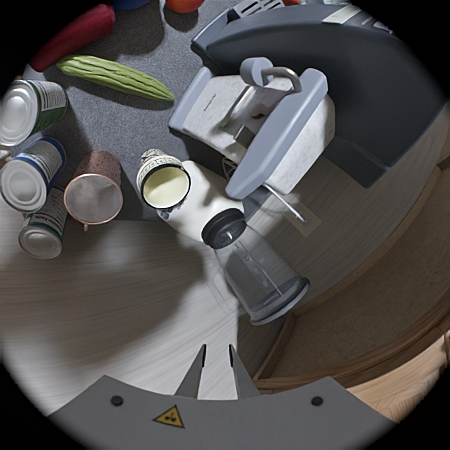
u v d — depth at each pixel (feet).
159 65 0.322
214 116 0.452
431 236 0.244
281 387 0.362
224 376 0.553
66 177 0.427
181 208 0.924
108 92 0.297
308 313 1.066
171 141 0.725
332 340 0.505
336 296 0.918
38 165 0.172
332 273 1.017
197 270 1.146
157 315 0.666
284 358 0.661
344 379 0.201
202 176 0.851
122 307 0.567
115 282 0.638
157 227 1.221
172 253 1.114
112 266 0.690
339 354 0.372
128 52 0.190
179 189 0.721
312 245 1.155
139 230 1.052
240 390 0.178
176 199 0.710
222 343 0.744
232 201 0.944
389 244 0.657
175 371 0.463
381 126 0.187
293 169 0.386
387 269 0.540
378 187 0.720
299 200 1.229
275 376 0.524
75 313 0.359
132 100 0.403
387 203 0.675
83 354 0.257
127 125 0.490
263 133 0.256
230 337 0.811
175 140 0.735
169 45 0.248
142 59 0.255
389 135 0.183
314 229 1.136
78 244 0.594
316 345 0.572
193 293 0.947
